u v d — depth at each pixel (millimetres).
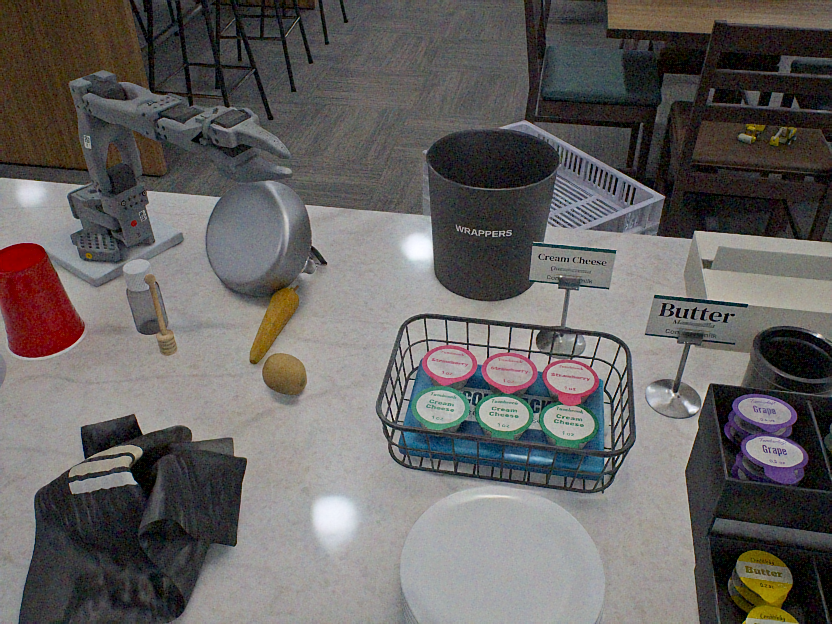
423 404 788
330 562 699
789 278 916
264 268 953
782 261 902
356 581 683
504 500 682
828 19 2204
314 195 2945
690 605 662
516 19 4556
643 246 1098
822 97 2463
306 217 970
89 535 691
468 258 962
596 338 941
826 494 607
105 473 680
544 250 857
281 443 812
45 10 2720
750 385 784
